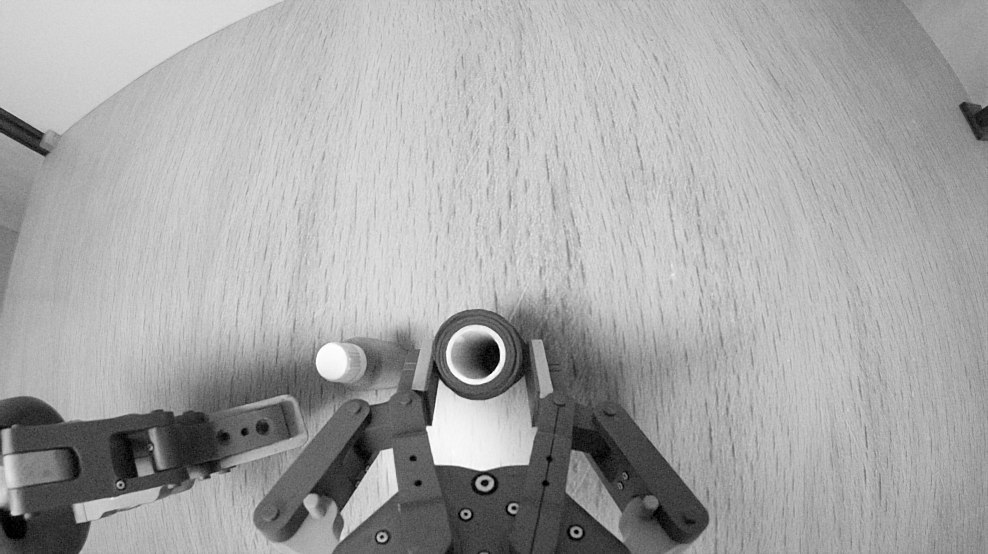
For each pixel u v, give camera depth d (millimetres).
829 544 170
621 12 328
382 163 305
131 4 324
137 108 423
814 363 214
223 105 370
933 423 174
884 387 196
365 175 304
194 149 356
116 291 318
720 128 276
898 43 285
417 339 259
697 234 254
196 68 414
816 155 258
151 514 237
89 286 331
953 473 154
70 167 433
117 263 330
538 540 75
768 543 182
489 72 320
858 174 247
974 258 201
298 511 83
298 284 283
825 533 174
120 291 317
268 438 113
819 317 223
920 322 202
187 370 276
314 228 296
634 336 241
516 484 98
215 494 240
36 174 703
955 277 202
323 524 86
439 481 98
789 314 228
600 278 255
